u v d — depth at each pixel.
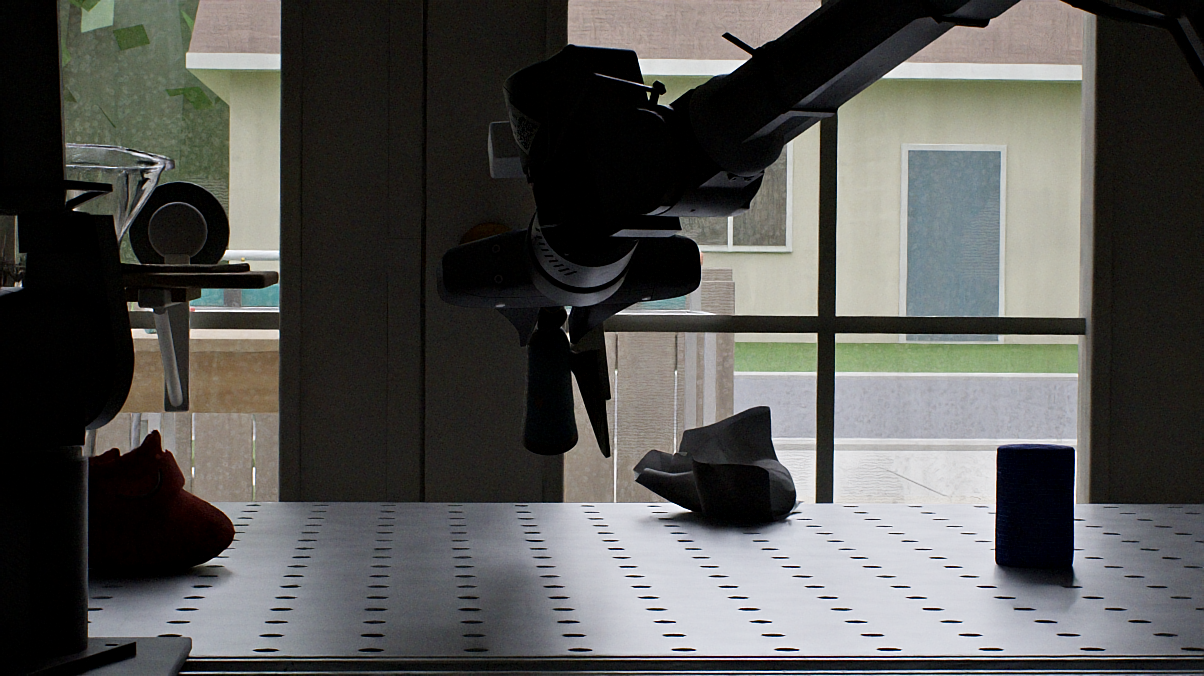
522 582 1.621
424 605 1.512
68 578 1.104
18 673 1.056
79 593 1.112
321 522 1.967
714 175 1.434
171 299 2.239
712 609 1.505
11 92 1.098
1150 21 1.299
